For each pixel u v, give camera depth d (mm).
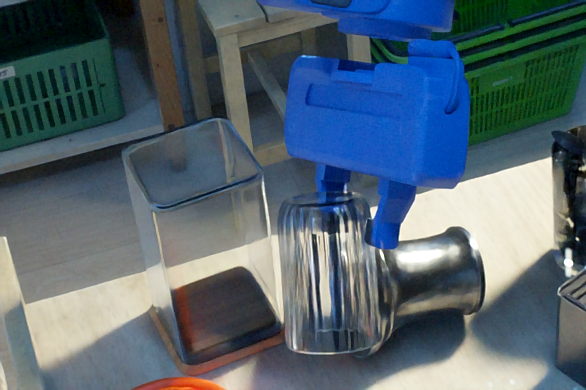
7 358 2602
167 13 2964
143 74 3073
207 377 1322
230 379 1318
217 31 2535
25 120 2963
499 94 2867
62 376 1340
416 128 888
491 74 2817
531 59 2832
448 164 891
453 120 892
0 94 2822
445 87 889
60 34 3198
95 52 2835
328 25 3106
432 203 1480
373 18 933
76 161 3026
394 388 1292
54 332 1385
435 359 1314
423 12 936
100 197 2928
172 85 2877
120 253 2792
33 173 3008
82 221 2875
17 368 1228
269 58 3109
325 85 1014
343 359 1324
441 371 1302
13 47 3174
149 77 3063
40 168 3019
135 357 1350
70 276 2754
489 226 1445
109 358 1352
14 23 3237
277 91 2895
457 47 2715
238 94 2634
